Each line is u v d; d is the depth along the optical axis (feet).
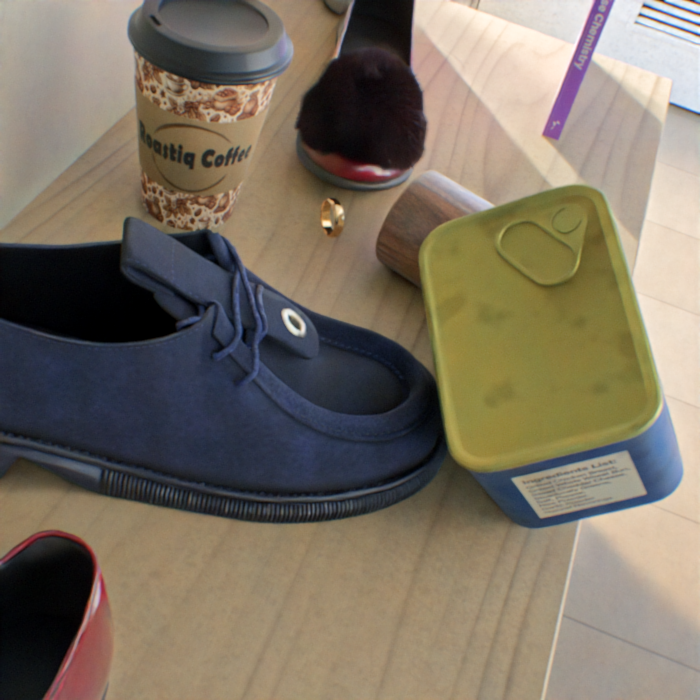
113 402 1.371
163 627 1.340
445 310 1.480
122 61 2.189
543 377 1.375
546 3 6.009
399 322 1.872
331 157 2.021
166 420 1.394
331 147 2.019
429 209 1.830
